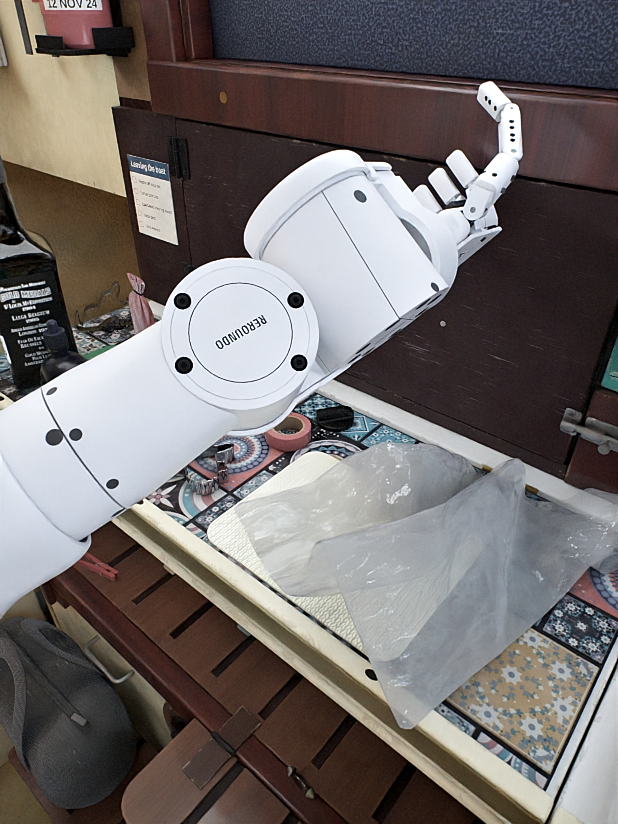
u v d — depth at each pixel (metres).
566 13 0.465
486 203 0.381
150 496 0.582
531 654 0.443
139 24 0.723
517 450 0.622
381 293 0.296
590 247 0.482
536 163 0.474
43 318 0.697
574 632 0.459
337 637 0.454
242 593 0.474
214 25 0.693
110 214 1.732
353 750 0.667
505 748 0.388
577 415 0.554
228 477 0.597
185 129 0.729
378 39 0.572
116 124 0.815
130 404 0.271
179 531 0.523
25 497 0.255
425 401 0.671
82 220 1.686
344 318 0.304
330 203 0.299
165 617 0.809
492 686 0.422
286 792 0.630
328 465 0.618
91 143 0.899
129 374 0.274
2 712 0.832
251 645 0.775
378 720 0.419
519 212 0.507
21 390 0.738
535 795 0.350
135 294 0.772
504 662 0.437
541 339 0.546
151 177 0.814
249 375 0.280
